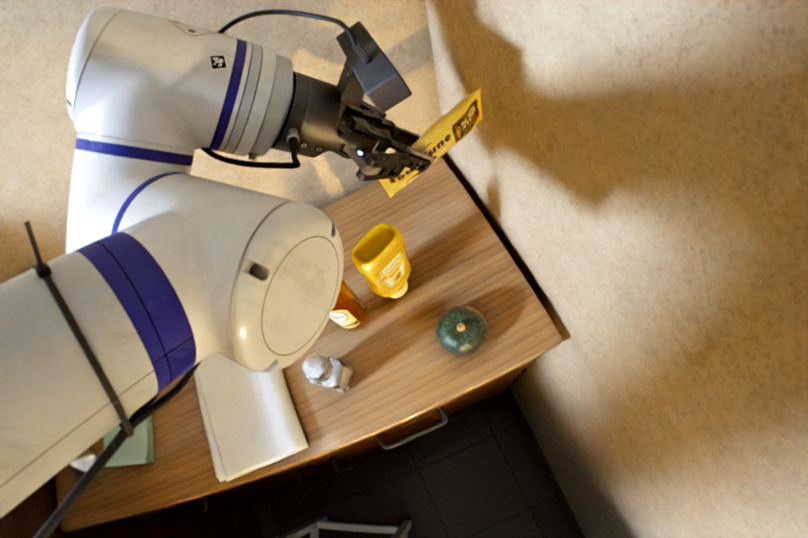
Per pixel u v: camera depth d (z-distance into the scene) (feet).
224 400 1.866
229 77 0.782
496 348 1.720
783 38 0.319
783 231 0.458
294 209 0.598
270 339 0.602
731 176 0.533
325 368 1.516
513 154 1.455
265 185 2.010
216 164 1.747
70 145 1.270
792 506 0.541
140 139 0.721
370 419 1.702
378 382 1.772
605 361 1.428
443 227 2.056
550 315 1.874
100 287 0.426
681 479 1.063
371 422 1.695
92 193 0.707
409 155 1.221
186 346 0.531
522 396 3.503
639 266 0.963
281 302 0.601
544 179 1.307
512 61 1.094
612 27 0.636
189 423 1.870
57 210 1.478
